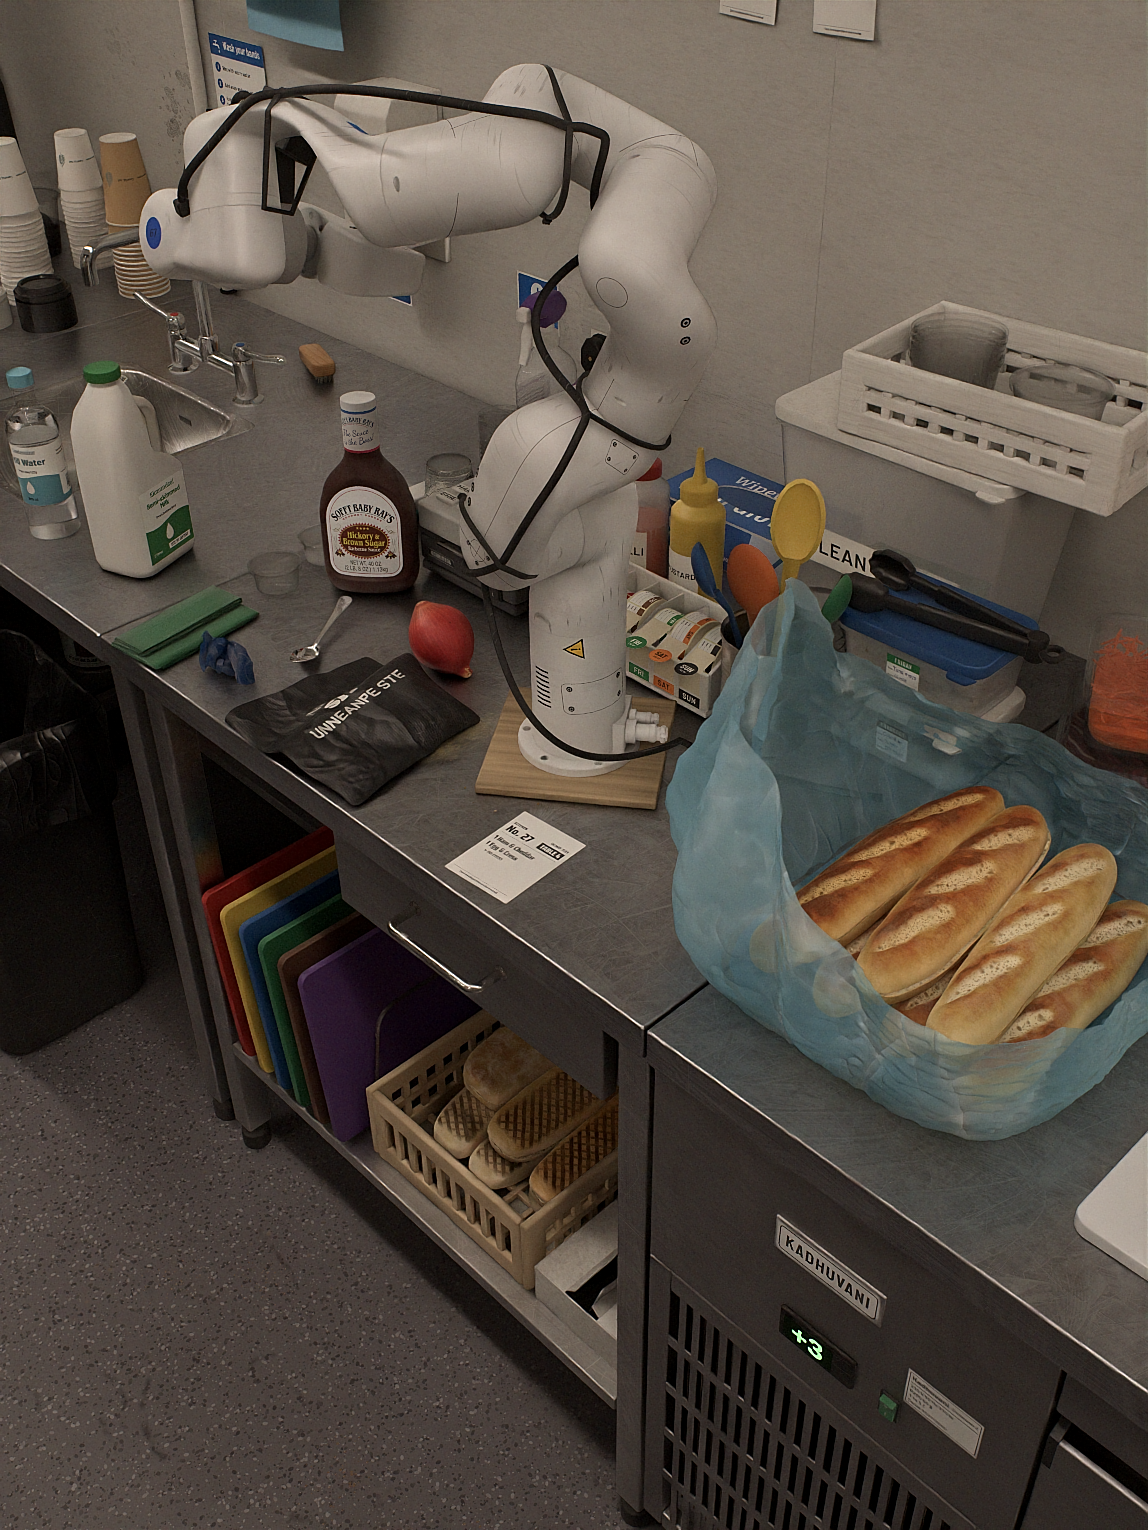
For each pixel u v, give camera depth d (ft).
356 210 3.916
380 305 7.979
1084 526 5.475
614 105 3.921
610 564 4.689
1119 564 5.437
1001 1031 3.902
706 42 5.777
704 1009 4.236
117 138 8.485
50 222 9.715
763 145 5.787
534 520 4.248
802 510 5.036
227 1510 6.118
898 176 5.421
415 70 7.019
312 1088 6.517
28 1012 7.921
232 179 4.099
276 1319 6.809
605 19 6.083
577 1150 6.208
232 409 7.554
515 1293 5.999
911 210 5.441
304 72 7.616
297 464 7.045
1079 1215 3.619
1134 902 4.360
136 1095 7.864
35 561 6.336
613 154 3.985
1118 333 5.069
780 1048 4.116
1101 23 4.682
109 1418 6.440
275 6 7.207
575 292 6.872
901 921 4.080
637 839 4.834
